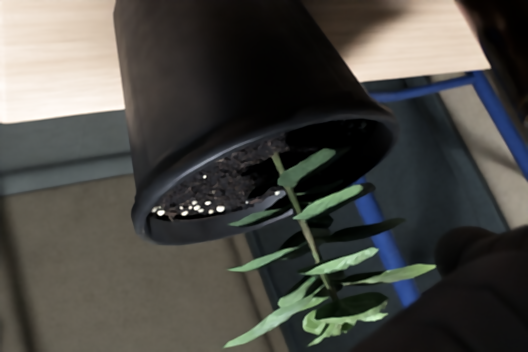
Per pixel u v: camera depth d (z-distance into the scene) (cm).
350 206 135.1
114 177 194.5
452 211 106.8
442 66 38.4
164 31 17.9
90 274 175.9
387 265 60.0
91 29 21.6
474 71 82.1
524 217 92.7
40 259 171.9
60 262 173.9
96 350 166.0
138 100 18.1
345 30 29.0
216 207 22.9
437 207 110.1
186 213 22.1
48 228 177.3
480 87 81.4
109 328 170.5
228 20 17.4
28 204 178.3
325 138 19.9
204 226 23.3
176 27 17.7
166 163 16.4
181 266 189.0
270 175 21.9
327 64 17.4
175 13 17.9
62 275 172.3
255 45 16.9
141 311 176.8
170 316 179.6
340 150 18.6
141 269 183.1
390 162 119.9
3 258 167.6
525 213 92.4
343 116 16.0
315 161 16.4
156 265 185.8
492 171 97.0
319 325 18.7
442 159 106.8
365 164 22.3
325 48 18.3
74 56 22.8
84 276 174.8
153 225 20.6
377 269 130.1
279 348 181.9
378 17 29.0
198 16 17.6
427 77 105.6
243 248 192.2
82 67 23.7
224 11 17.6
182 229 22.4
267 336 188.2
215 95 16.1
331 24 28.0
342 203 16.7
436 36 33.6
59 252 175.2
